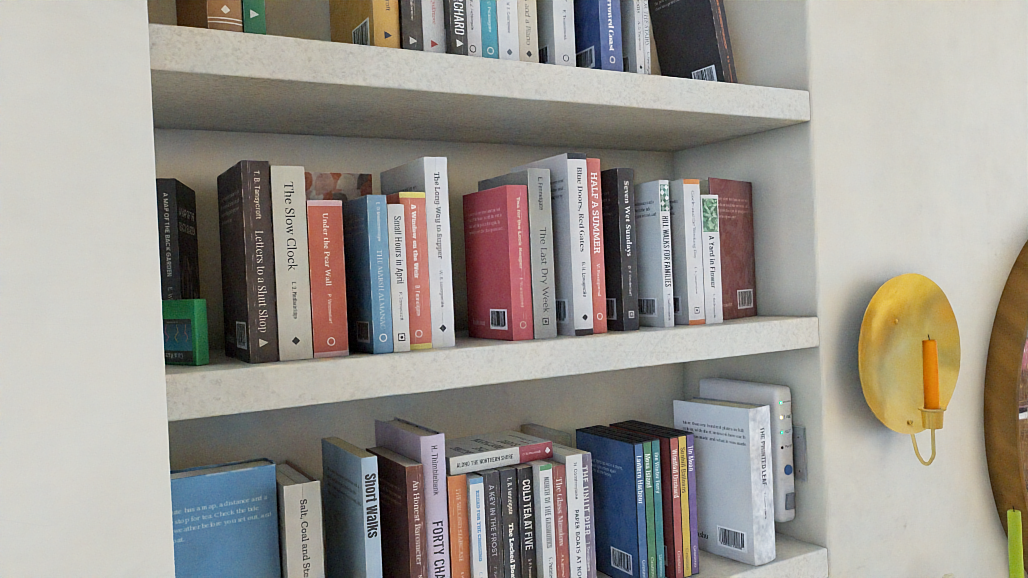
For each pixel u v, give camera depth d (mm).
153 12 1042
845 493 1220
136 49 481
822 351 1200
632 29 1097
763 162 1277
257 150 1103
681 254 1139
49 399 422
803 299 1222
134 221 475
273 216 854
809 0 1195
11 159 407
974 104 1387
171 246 916
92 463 444
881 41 1271
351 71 859
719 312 1158
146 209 484
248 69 807
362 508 886
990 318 1403
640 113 1083
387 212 901
